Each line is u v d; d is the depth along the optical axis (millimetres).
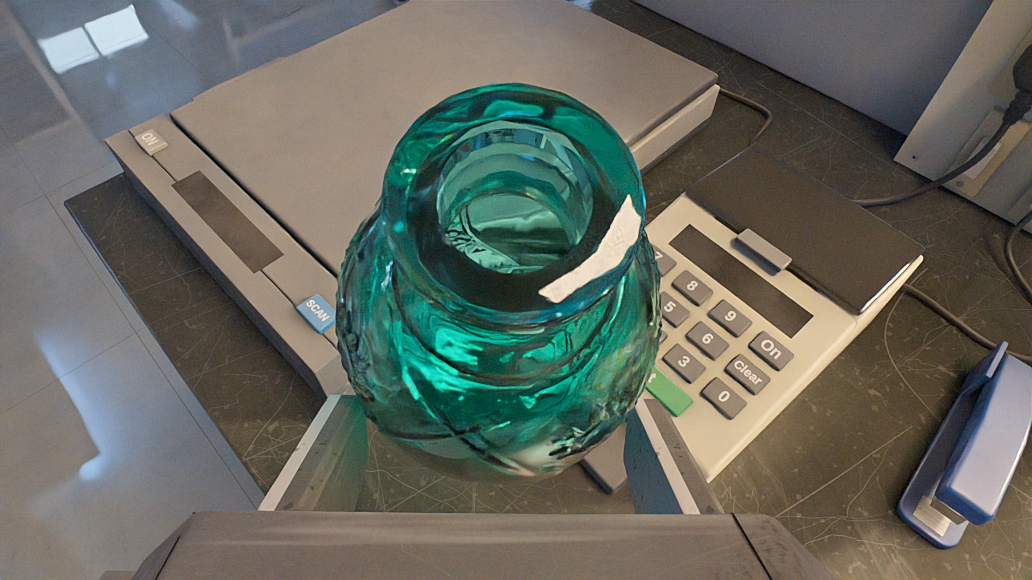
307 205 364
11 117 1875
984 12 406
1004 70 380
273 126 410
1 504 1145
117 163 1743
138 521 1132
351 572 82
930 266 409
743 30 547
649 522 92
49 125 1850
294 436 330
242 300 341
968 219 437
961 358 364
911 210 441
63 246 1547
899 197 435
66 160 1750
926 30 439
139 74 2015
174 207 363
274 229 352
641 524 92
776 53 536
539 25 491
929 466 317
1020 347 369
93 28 2197
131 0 2322
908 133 490
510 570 83
